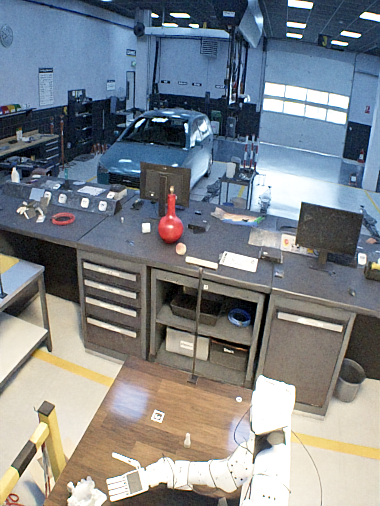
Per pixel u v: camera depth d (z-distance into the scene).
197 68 14.736
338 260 2.883
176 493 1.406
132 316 2.972
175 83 15.228
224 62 14.329
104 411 1.754
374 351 3.091
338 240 2.696
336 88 13.266
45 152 7.481
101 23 9.894
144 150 6.612
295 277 2.640
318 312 2.456
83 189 4.064
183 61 14.799
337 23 8.318
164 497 1.386
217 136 15.041
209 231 3.268
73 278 3.855
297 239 2.791
